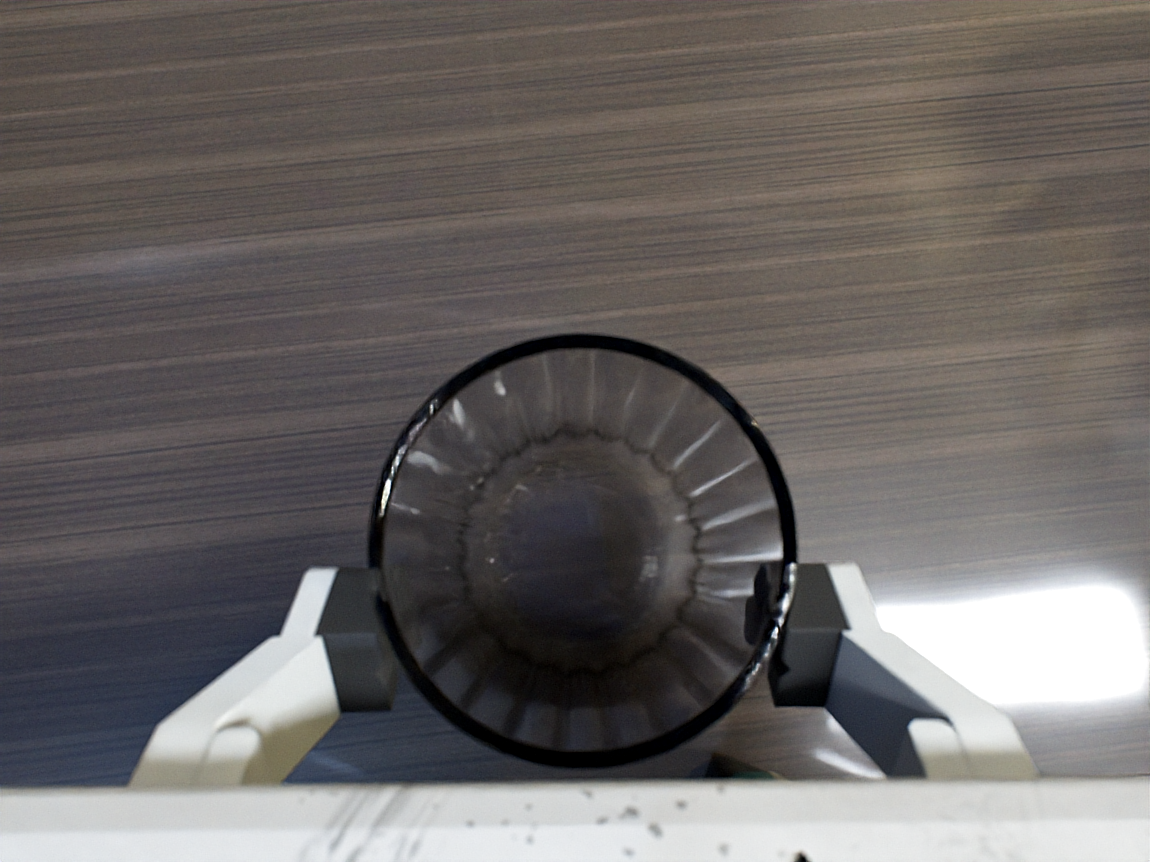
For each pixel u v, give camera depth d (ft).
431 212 0.797
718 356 0.776
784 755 0.716
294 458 0.755
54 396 0.762
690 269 0.790
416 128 0.812
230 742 0.358
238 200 0.797
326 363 0.770
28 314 0.775
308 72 0.820
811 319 0.783
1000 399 0.772
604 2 0.837
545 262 0.790
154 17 0.829
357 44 0.826
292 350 0.772
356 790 0.314
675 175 0.806
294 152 0.806
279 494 0.749
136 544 0.740
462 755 0.713
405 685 0.722
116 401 0.762
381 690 0.437
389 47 0.826
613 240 0.794
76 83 0.815
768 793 0.311
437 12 0.833
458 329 0.777
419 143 0.809
